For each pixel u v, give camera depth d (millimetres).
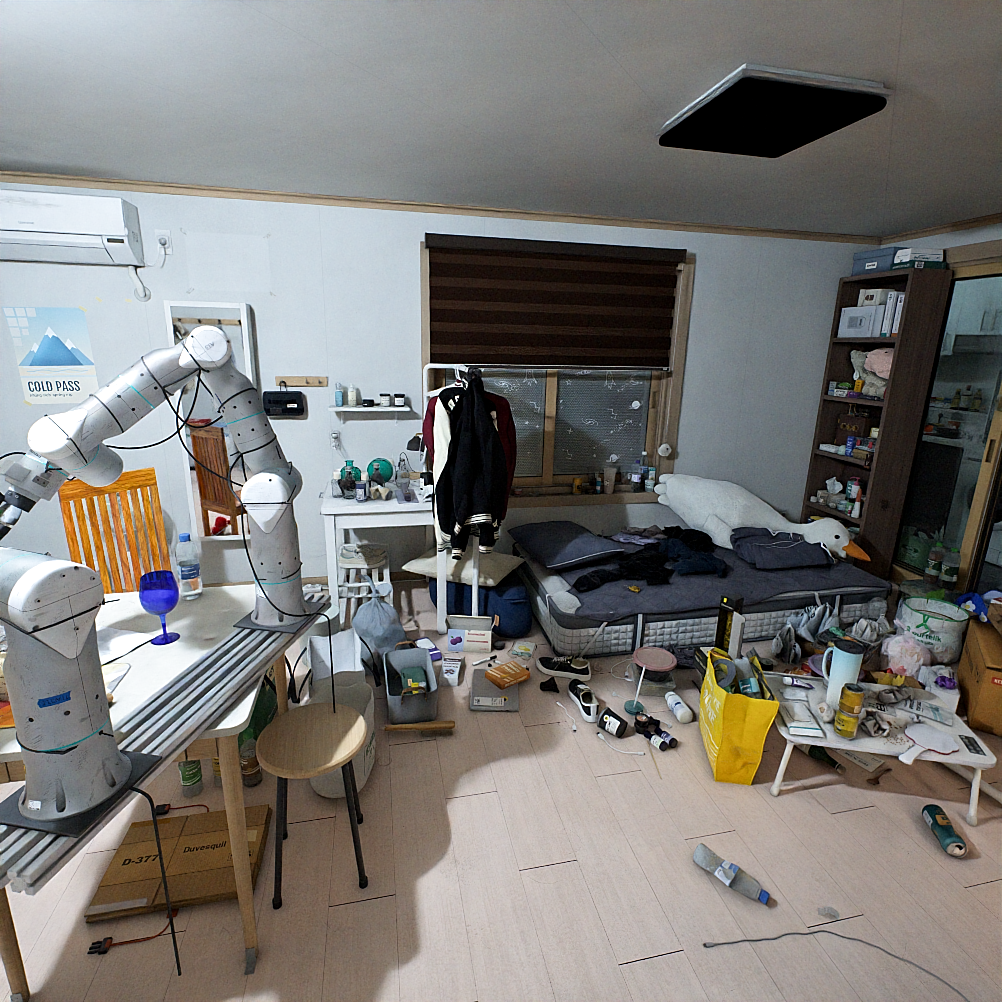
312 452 3436
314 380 3319
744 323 3834
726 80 1609
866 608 3185
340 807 1919
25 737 901
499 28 1415
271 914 1556
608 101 1821
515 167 2521
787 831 1863
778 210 3186
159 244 2981
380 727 2321
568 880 1675
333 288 3231
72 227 2727
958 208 3053
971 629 2681
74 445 1262
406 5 1327
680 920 1565
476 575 2954
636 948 1490
